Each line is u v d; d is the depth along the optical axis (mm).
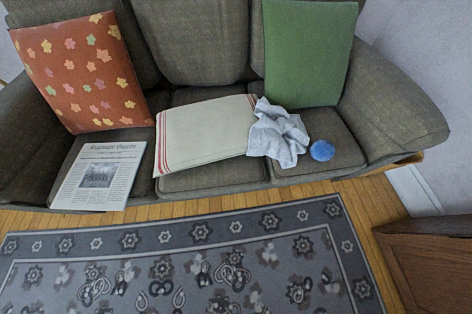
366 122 540
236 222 783
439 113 392
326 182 913
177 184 464
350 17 439
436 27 577
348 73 578
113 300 586
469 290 340
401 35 735
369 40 892
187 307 589
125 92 463
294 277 652
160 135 442
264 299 609
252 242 732
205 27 477
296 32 427
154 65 590
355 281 636
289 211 814
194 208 826
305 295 614
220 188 477
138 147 516
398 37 753
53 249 676
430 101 414
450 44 542
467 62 500
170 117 467
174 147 409
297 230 762
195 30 480
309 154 513
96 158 490
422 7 610
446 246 405
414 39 678
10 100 398
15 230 713
